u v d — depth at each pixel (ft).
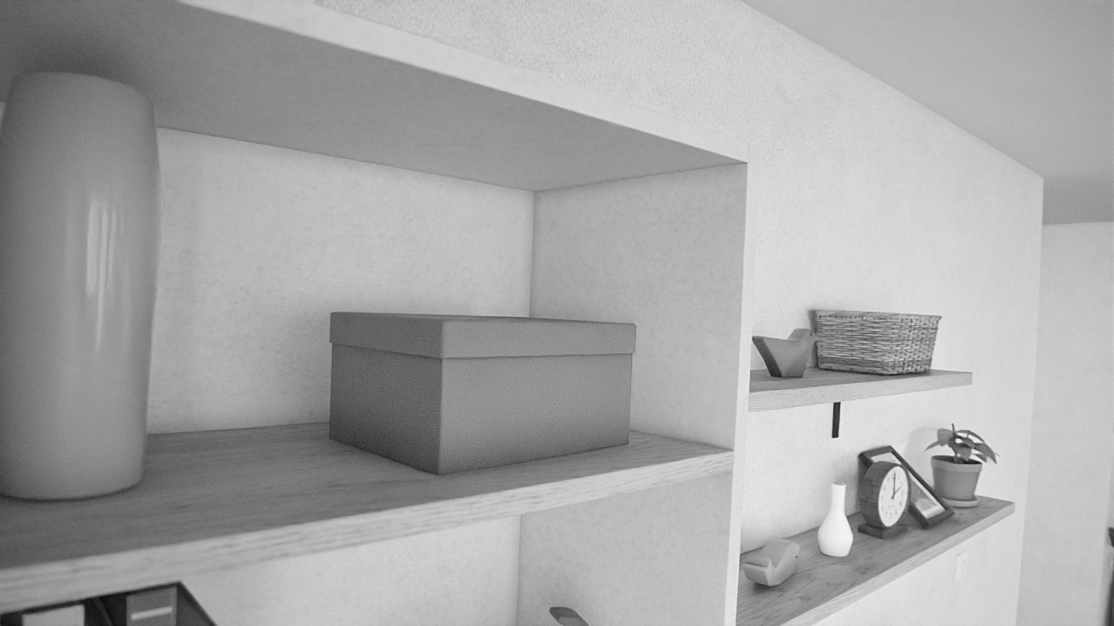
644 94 3.654
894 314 4.275
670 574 2.460
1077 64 4.794
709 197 2.373
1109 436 11.620
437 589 2.812
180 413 2.163
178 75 1.575
